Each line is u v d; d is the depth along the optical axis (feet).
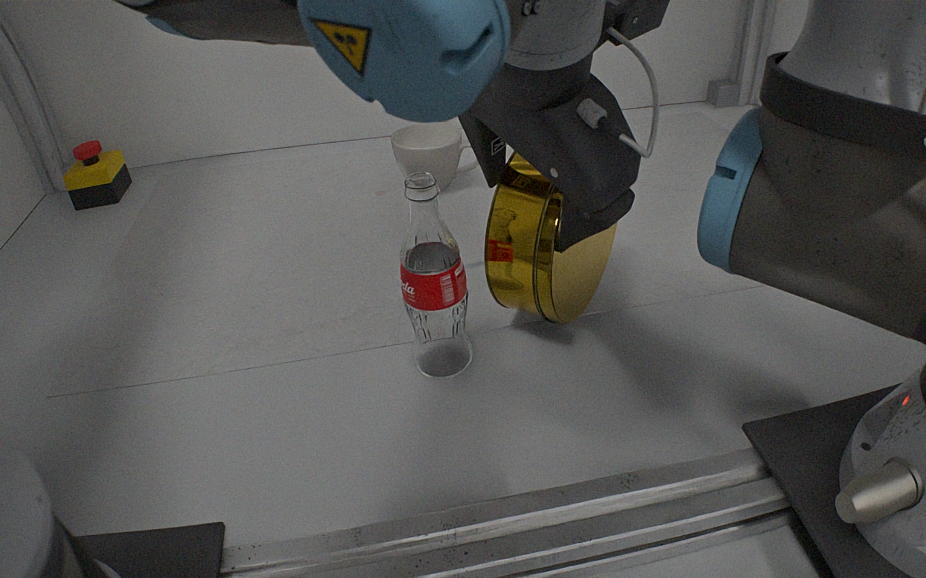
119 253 2.194
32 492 0.345
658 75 3.139
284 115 2.880
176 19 0.685
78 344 1.760
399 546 1.078
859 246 0.811
